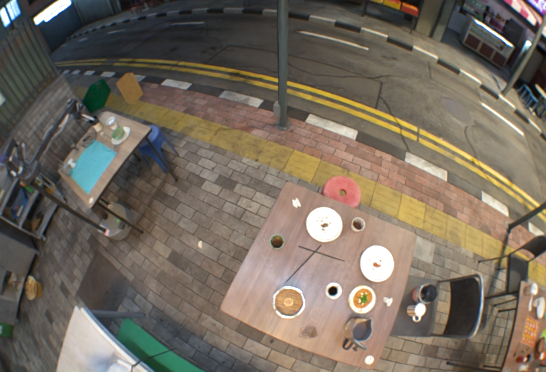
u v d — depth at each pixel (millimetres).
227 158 2204
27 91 1232
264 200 1980
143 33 4453
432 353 1249
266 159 2195
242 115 2503
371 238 1044
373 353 771
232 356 1350
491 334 1198
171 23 4567
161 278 1628
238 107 2576
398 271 956
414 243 1020
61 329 1222
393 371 1225
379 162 2177
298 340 823
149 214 1909
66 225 1813
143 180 2095
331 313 879
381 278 930
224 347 1382
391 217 1884
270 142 2295
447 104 2740
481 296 763
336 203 1139
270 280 958
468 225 1808
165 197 1998
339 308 889
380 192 2007
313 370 1291
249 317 875
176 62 3266
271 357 1352
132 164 2201
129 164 2200
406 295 1134
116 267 1643
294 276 966
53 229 1774
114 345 716
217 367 1295
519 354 539
